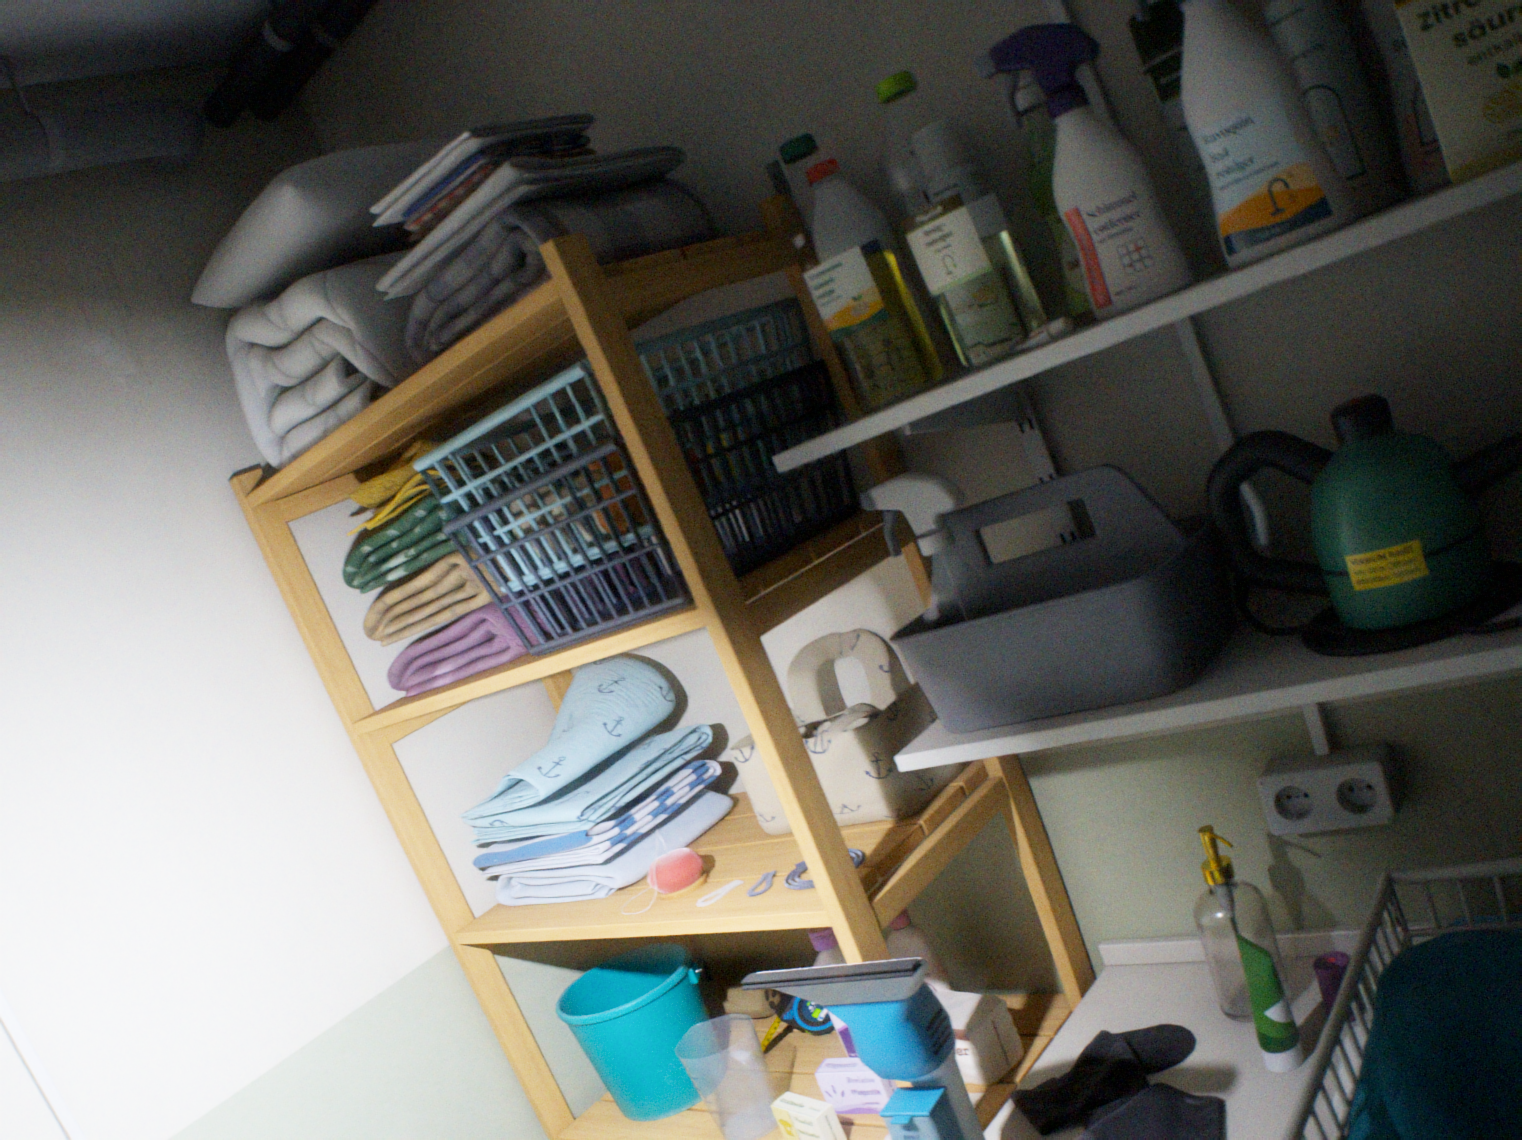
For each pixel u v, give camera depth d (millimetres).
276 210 1352
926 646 1179
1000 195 1162
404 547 1546
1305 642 989
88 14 1396
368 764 1669
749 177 1341
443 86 1570
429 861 1707
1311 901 1256
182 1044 1483
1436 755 1102
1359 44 896
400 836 1694
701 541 1137
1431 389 974
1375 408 898
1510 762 1055
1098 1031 1337
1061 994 1529
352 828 1676
